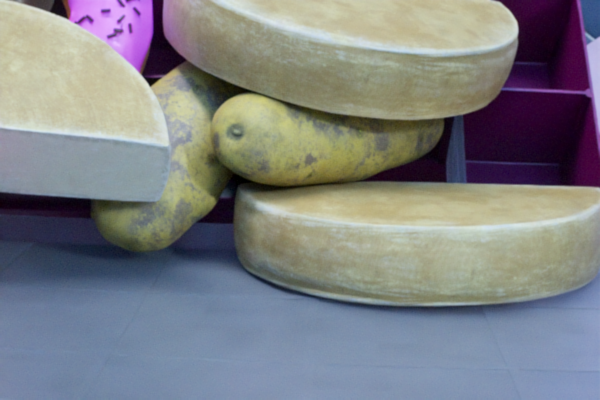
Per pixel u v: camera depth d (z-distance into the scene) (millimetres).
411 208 345
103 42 359
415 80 351
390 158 380
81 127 327
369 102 352
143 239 361
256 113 349
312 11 359
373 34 352
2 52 341
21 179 334
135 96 344
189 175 366
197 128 372
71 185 339
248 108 350
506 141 451
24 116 323
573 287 346
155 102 345
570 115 434
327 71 345
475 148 457
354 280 329
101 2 389
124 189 344
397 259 323
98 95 339
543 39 481
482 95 374
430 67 351
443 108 364
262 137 347
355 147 367
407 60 347
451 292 325
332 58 344
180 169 365
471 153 460
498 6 415
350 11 369
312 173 362
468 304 327
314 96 350
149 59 495
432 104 360
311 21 350
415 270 323
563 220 336
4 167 329
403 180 459
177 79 382
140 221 359
